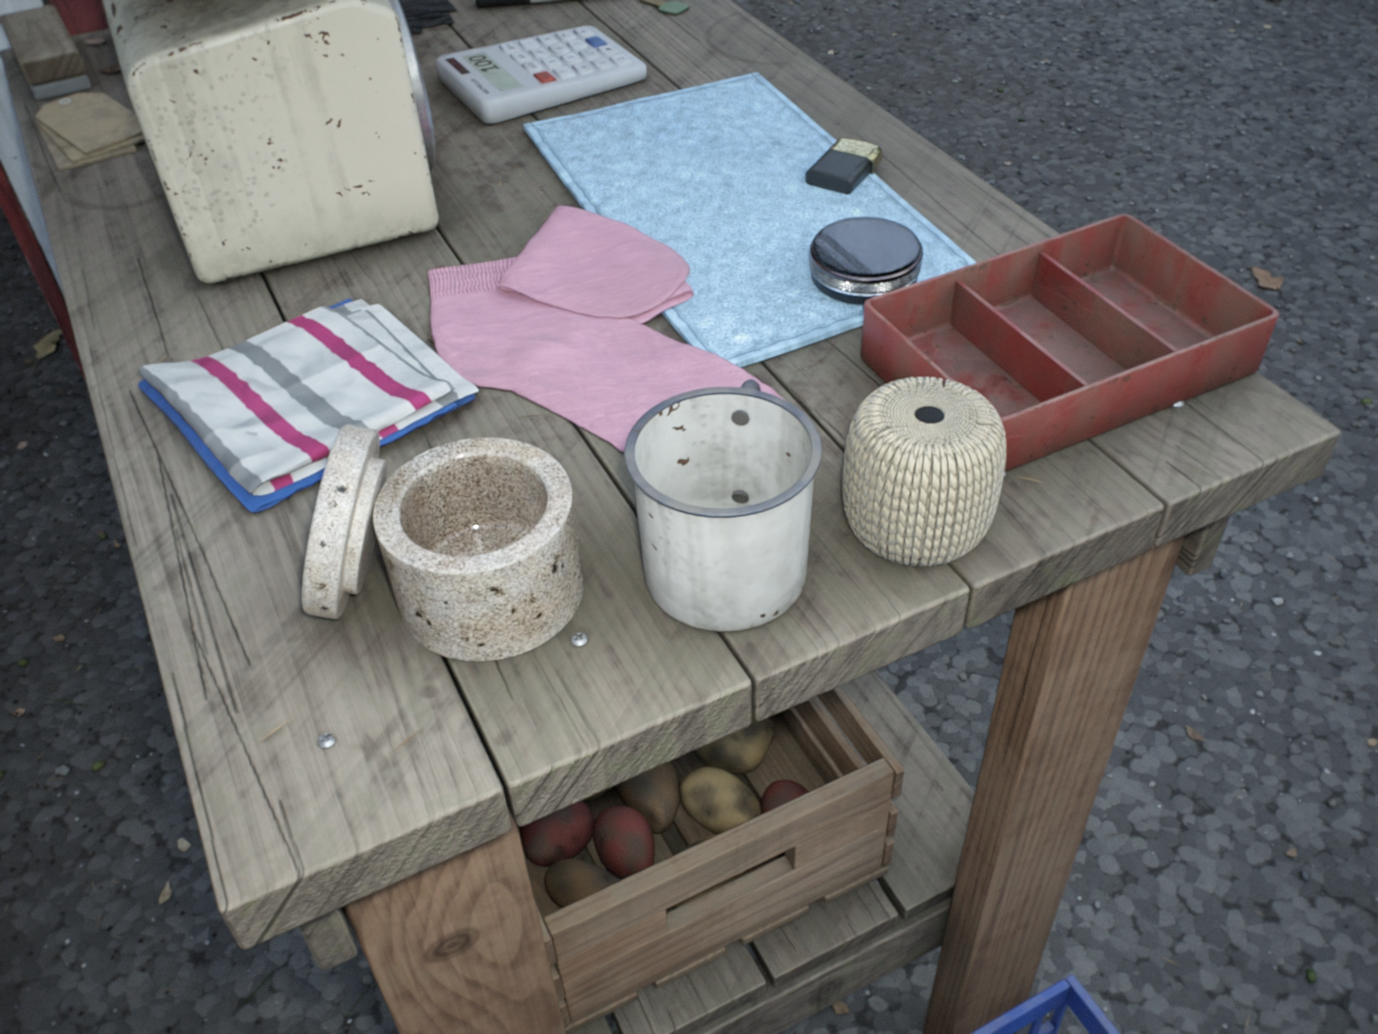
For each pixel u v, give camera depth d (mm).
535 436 686
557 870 1011
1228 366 683
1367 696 1519
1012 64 2817
